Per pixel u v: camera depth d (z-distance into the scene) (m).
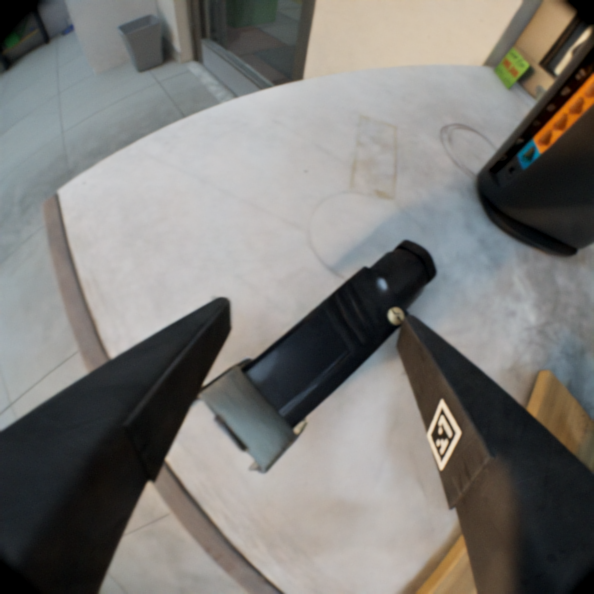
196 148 0.149
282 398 0.094
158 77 1.142
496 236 0.161
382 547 0.101
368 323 0.105
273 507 0.103
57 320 0.754
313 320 0.103
